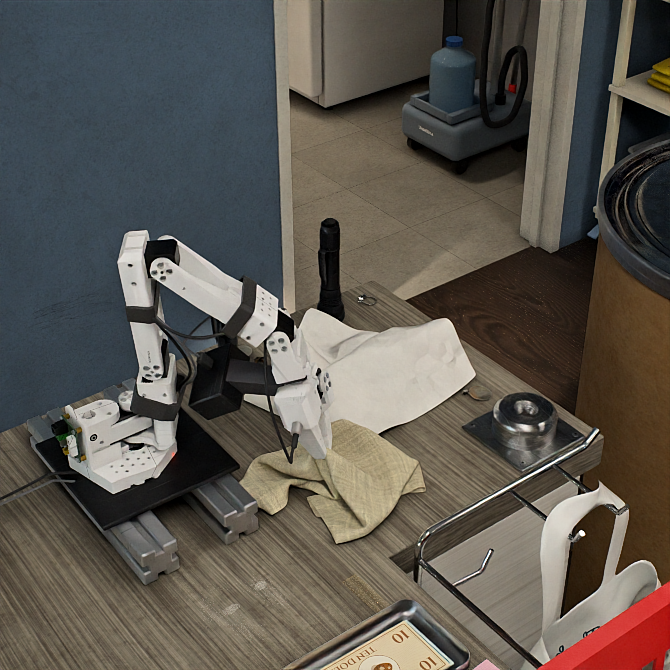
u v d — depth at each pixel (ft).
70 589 3.964
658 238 5.888
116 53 7.782
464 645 3.763
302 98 14.483
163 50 7.981
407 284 11.106
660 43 11.114
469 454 4.502
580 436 4.562
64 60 7.583
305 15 13.332
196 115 8.374
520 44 13.374
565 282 11.117
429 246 11.656
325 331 5.093
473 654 3.733
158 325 3.858
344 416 4.557
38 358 8.499
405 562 4.148
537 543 4.636
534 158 11.260
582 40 10.445
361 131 13.735
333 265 5.066
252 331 3.886
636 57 10.995
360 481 4.246
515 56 13.453
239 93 8.509
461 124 12.572
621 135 11.387
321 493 4.302
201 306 3.835
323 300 5.161
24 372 8.481
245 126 8.673
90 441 4.055
